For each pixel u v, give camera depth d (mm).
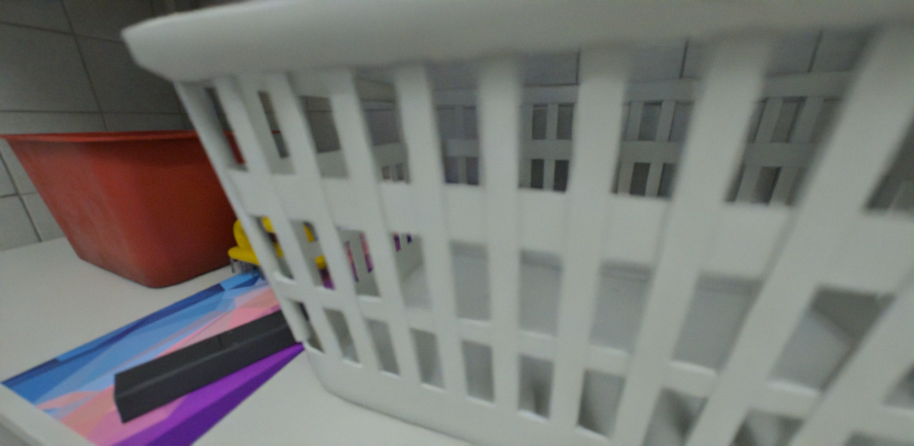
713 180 99
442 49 106
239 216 202
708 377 129
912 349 100
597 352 143
